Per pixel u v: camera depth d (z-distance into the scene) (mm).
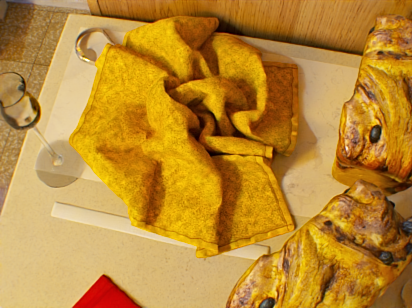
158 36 702
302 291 480
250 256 632
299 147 685
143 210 631
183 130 612
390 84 558
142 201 631
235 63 681
